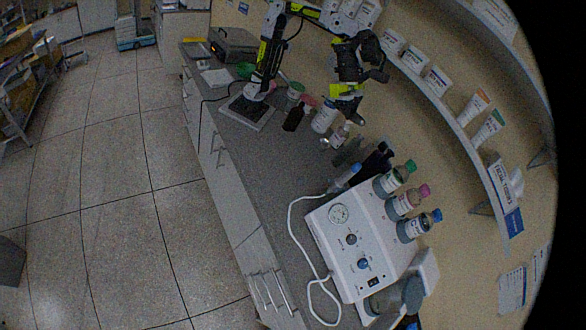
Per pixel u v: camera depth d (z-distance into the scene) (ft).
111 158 5.151
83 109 5.974
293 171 2.298
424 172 1.621
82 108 5.994
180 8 5.627
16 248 2.794
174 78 7.624
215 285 3.996
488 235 0.733
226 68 3.319
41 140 4.954
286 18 1.544
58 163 4.696
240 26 4.522
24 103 4.362
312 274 1.689
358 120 1.356
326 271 1.721
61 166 4.673
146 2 10.852
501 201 0.468
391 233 1.451
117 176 4.906
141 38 8.461
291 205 2.026
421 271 1.122
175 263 4.096
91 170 4.831
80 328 2.753
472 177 0.978
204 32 6.569
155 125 6.056
